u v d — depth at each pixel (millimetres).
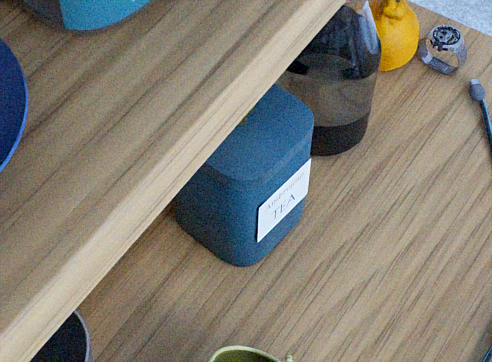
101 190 330
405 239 794
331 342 735
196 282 767
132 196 330
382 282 769
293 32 389
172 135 346
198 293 760
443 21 957
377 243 792
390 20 861
